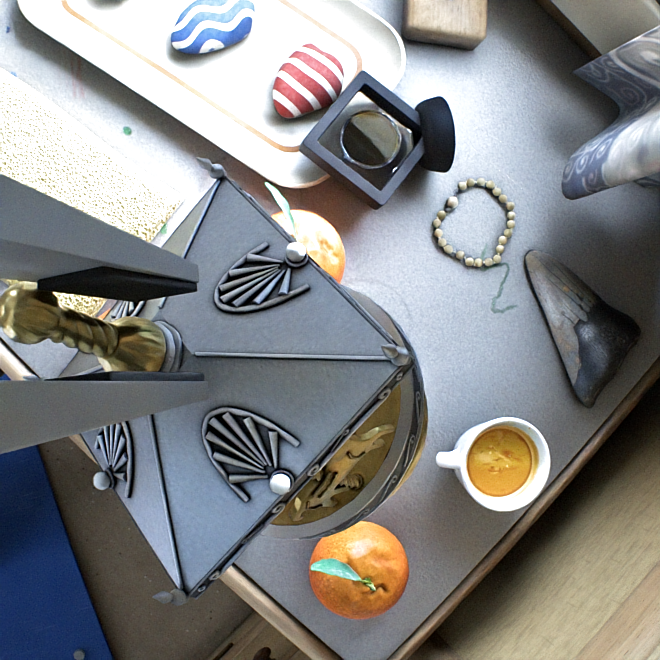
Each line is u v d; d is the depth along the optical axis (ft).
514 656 1.825
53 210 0.429
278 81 1.855
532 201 2.042
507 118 2.039
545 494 2.030
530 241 2.037
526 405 2.021
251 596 1.889
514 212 2.032
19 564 4.231
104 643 4.293
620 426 2.334
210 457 0.610
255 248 0.660
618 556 1.821
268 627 4.135
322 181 1.894
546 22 2.069
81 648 4.270
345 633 1.925
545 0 2.023
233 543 0.618
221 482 0.614
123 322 0.588
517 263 2.029
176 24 1.836
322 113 1.944
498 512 2.000
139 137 1.881
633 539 1.826
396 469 0.728
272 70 1.926
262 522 0.622
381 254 1.970
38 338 0.515
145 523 0.656
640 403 2.344
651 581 1.602
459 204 2.008
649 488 1.944
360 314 0.616
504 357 2.015
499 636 1.948
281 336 0.610
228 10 1.830
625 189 2.090
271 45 1.928
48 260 0.451
